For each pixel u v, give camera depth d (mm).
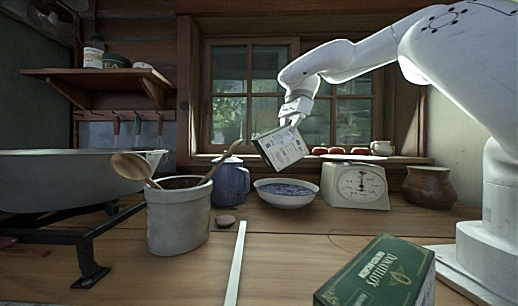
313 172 654
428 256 128
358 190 453
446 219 390
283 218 389
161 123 615
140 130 620
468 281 199
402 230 338
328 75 349
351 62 312
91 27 683
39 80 575
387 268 115
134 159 249
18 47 522
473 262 203
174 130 658
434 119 588
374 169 455
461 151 512
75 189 248
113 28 680
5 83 495
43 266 233
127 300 184
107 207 282
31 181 221
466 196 499
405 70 243
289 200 406
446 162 551
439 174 446
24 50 536
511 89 134
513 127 137
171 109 675
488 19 144
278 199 414
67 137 666
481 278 195
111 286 201
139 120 613
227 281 210
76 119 661
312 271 227
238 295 191
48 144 603
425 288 108
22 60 532
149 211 262
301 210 437
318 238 308
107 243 288
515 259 171
